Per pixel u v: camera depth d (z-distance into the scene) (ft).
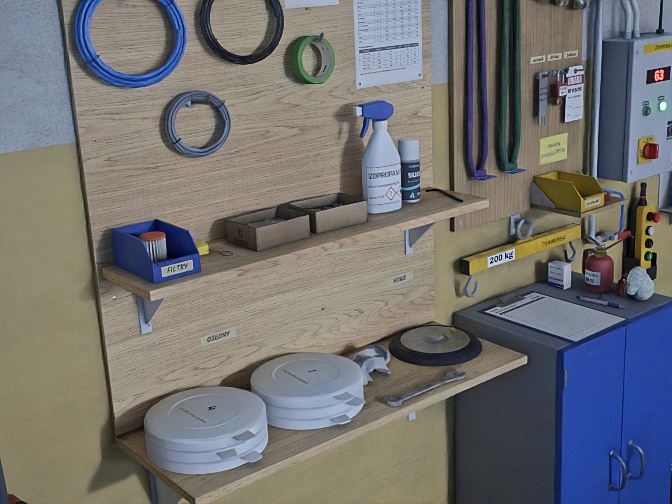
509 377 8.050
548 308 8.388
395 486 8.427
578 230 9.090
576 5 8.380
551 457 7.873
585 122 9.086
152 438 6.042
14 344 5.923
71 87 5.786
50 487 6.282
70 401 6.245
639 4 9.236
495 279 8.721
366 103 6.923
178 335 6.605
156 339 6.500
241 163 6.646
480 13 7.753
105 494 6.558
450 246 8.249
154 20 6.017
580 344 7.660
